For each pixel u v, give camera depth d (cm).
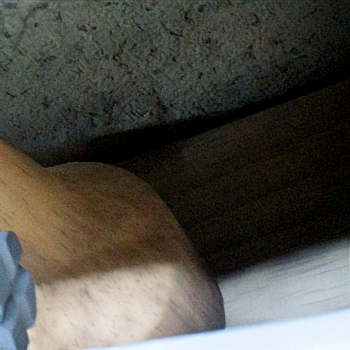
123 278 21.3
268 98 34.6
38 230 19.8
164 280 21.9
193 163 33.0
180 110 34.7
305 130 31.3
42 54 30.8
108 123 34.9
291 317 26.9
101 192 22.7
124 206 22.6
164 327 22.0
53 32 29.9
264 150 31.7
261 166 31.3
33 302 12.4
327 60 32.9
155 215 23.1
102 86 32.8
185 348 6.7
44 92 32.7
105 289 21.0
